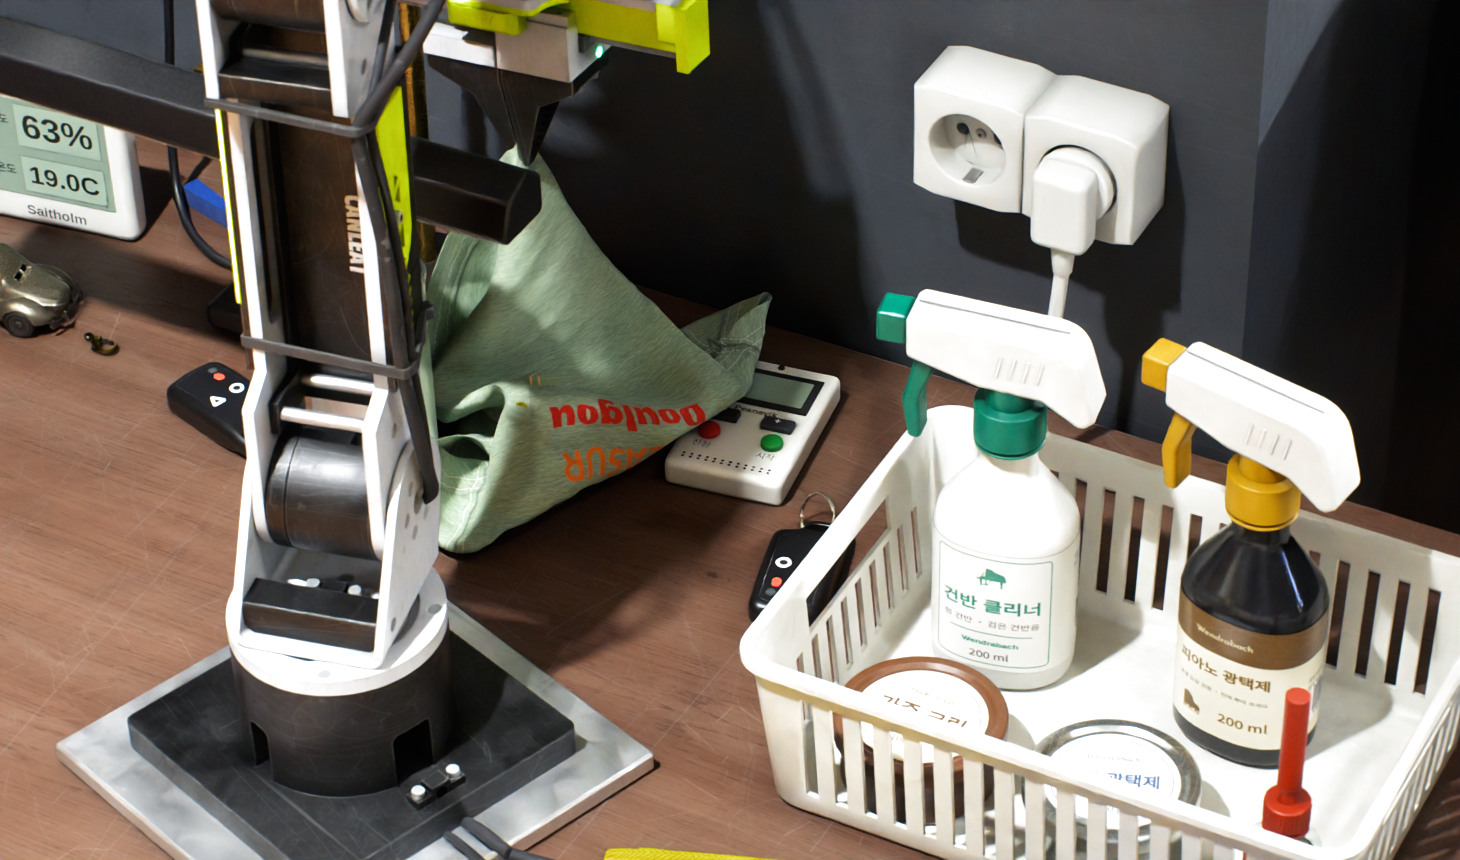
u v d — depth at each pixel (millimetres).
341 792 1657
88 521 1847
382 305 1556
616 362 1880
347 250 1584
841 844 1668
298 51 1495
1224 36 1735
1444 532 1823
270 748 1655
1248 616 1642
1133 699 1732
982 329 1632
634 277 2003
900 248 1903
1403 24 1930
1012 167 1788
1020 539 1680
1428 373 2197
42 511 1853
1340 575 1800
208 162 2081
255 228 1555
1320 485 1591
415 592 1645
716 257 1966
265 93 1487
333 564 1668
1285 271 1864
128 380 1932
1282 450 1593
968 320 1637
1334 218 1917
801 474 1865
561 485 1808
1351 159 1914
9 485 1869
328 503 1608
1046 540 1681
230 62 1495
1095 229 1786
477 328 1835
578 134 1963
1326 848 1656
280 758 1654
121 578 1814
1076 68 1786
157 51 2077
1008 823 1618
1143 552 1747
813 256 1934
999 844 1630
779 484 1837
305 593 1629
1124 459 1728
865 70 1847
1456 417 2295
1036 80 1787
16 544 1834
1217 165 1779
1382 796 1557
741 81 1889
